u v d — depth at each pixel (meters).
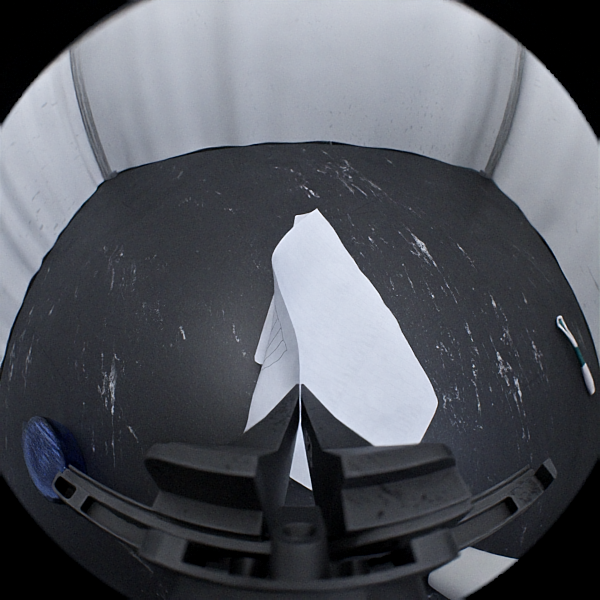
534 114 0.215
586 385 0.141
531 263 0.293
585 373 0.148
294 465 0.146
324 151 0.472
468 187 0.431
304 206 0.337
